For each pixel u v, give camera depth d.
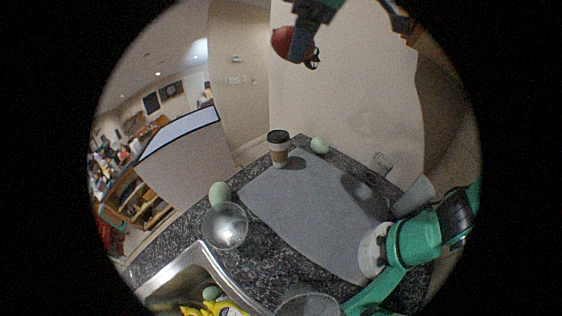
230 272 0.137
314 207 0.257
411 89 0.127
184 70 2.212
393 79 0.156
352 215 0.237
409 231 0.079
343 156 0.412
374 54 0.144
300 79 0.377
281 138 0.263
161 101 2.105
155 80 1.313
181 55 0.987
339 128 0.403
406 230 0.087
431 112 0.103
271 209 0.249
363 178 0.331
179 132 0.402
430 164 0.166
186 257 0.129
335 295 0.103
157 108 2.151
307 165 0.362
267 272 0.149
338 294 0.104
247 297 0.101
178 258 0.117
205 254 0.150
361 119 0.320
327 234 0.207
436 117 0.092
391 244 0.098
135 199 0.456
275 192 0.285
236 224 0.217
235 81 1.059
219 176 0.613
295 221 0.231
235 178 0.313
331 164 0.369
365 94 0.258
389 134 0.268
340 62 0.239
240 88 1.181
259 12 0.441
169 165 0.354
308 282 0.134
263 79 1.347
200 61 2.125
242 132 1.637
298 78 0.379
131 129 1.306
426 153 0.171
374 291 0.052
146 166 0.251
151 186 0.304
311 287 0.125
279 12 0.159
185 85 2.707
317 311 0.080
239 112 1.398
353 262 0.151
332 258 0.165
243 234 0.203
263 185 0.298
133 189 0.401
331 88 0.326
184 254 0.131
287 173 0.334
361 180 0.324
